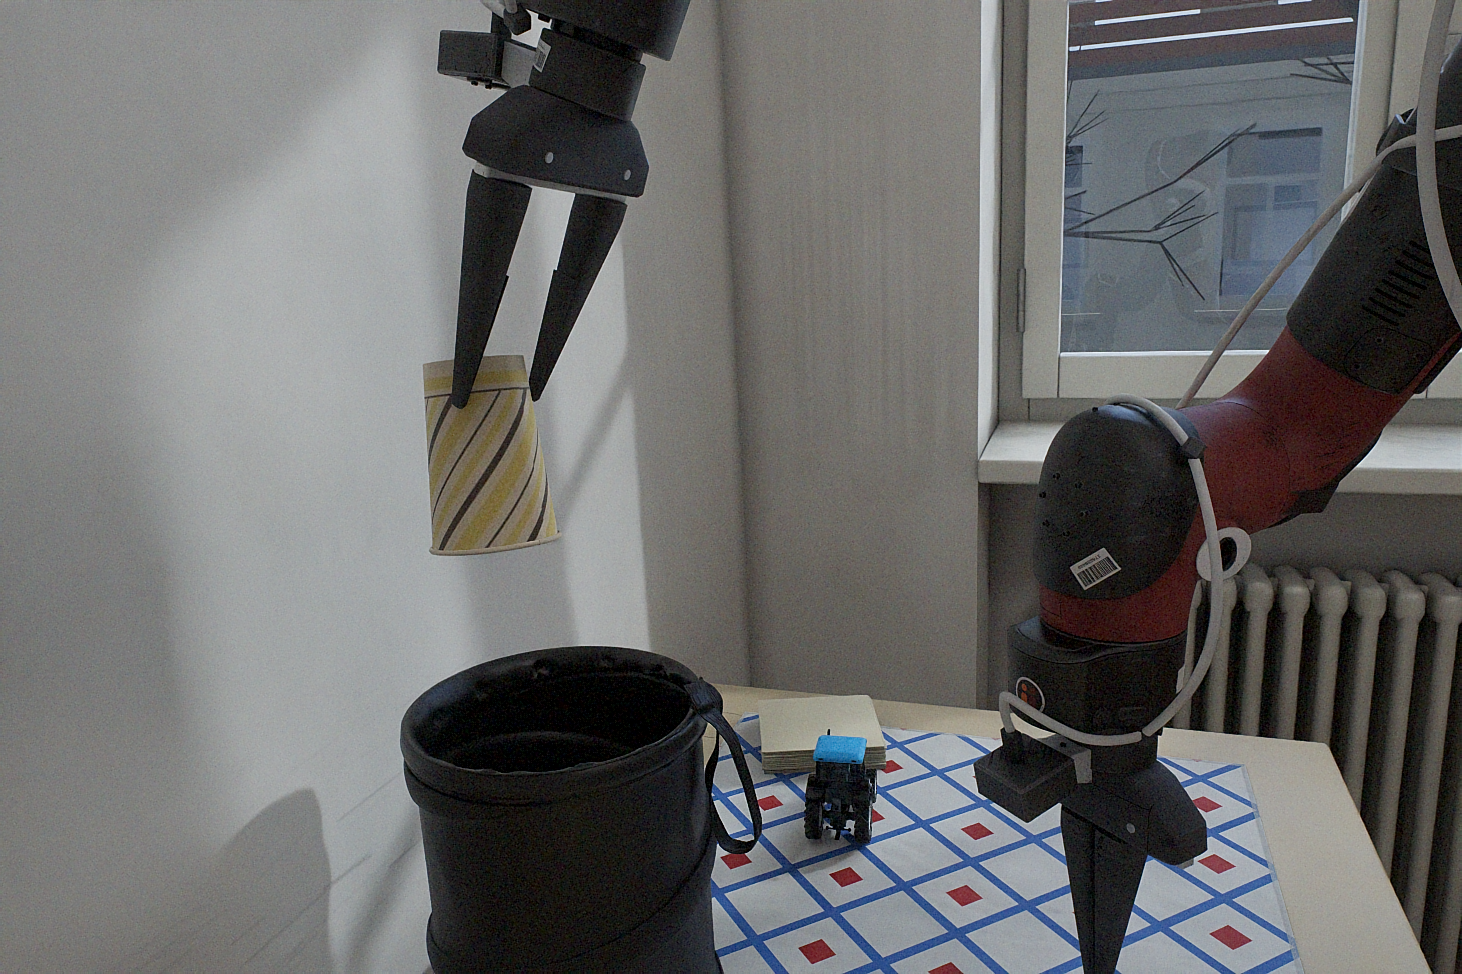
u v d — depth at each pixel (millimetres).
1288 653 1413
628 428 1167
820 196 1421
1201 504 535
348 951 743
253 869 655
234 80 621
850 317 1446
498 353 907
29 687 512
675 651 1323
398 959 799
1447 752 1454
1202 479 538
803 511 1537
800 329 1474
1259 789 981
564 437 1025
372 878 766
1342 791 971
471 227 536
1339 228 579
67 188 522
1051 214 1604
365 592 749
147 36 564
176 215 585
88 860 545
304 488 687
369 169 739
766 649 1610
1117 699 581
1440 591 1348
